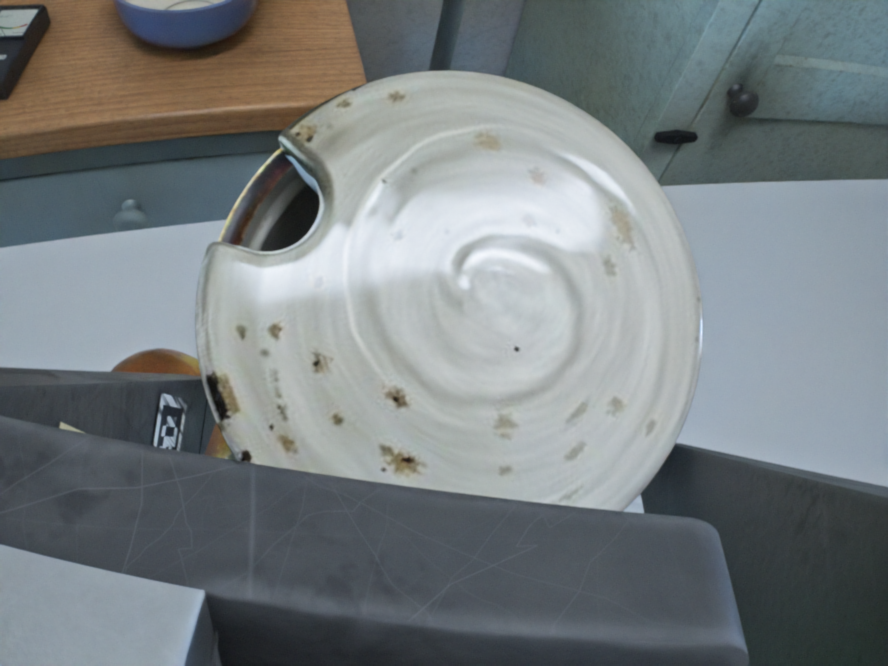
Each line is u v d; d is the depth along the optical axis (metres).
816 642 0.071
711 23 0.542
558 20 0.806
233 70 0.525
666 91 0.618
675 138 0.652
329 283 0.114
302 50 0.550
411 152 0.119
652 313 0.120
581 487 0.114
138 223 0.572
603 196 0.121
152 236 0.439
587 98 0.767
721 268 0.508
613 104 0.714
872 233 0.567
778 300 0.502
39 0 0.544
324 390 0.112
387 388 0.112
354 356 0.113
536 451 0.114
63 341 0.390
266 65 0.534
